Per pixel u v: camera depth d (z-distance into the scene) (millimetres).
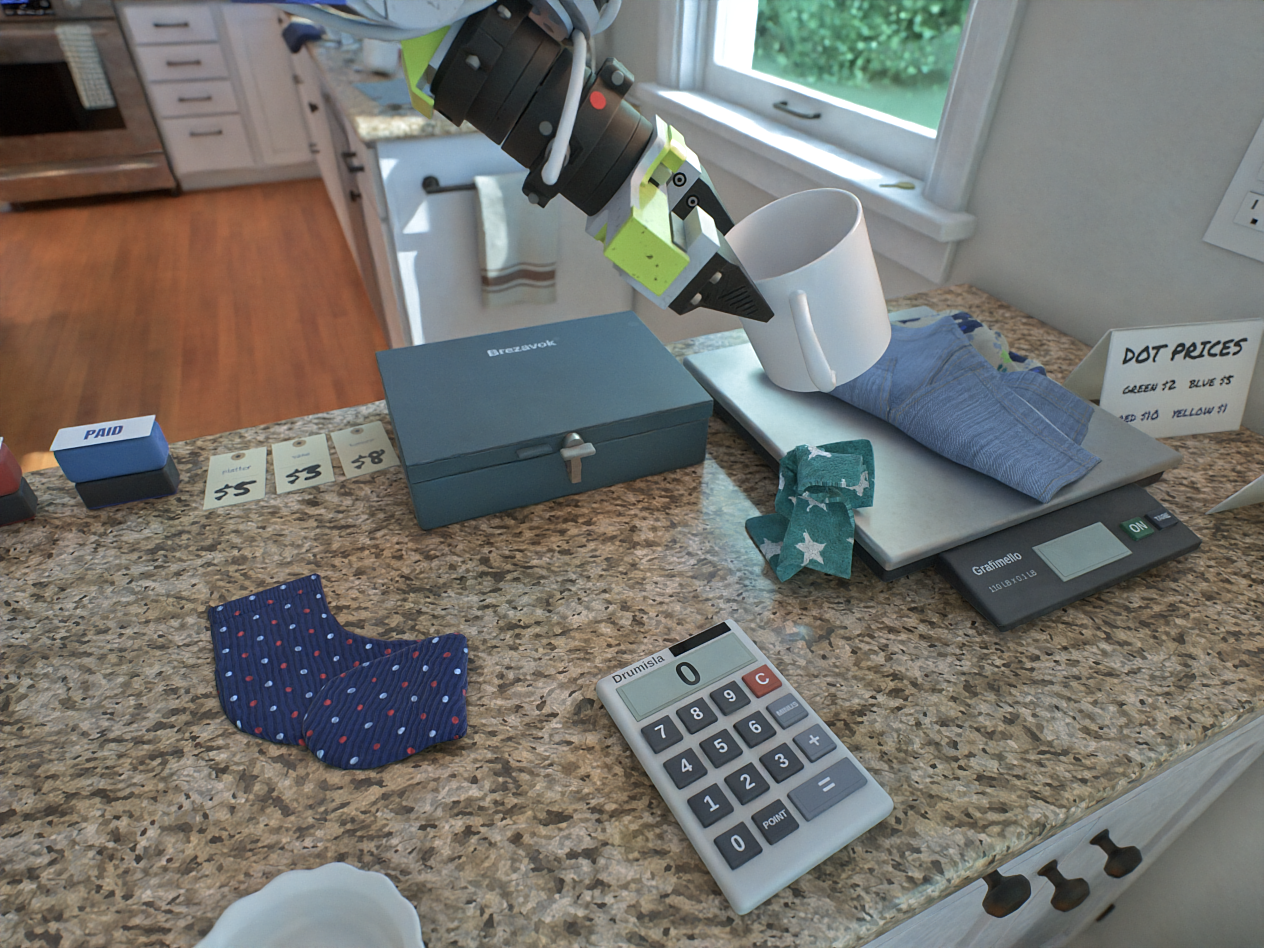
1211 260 711
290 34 2473
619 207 340
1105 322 823
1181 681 472
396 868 371
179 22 3453
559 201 1787
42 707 439
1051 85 813
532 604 511
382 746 417
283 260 3240
